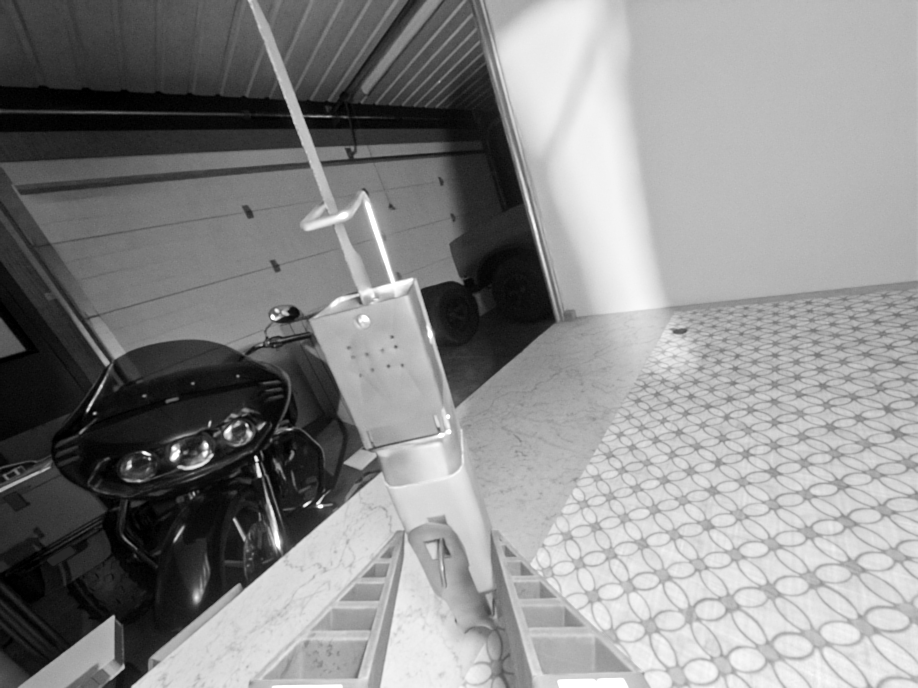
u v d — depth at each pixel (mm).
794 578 244
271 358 3130
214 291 2831
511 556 147
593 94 728
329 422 3209
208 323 2794
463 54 3738
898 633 201
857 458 310
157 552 1332
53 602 1974
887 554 238
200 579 900
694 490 339
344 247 112
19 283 2127
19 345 1953
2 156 2089
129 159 2476
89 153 2362
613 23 654
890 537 246
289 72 2999
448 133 4953
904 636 199
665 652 232
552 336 917
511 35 780
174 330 2636
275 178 3199
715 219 687
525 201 914
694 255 739
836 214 576
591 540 328
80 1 1819
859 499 278
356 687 84
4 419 2093
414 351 118
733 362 517
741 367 499
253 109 3154
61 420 2262
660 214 747
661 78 645
